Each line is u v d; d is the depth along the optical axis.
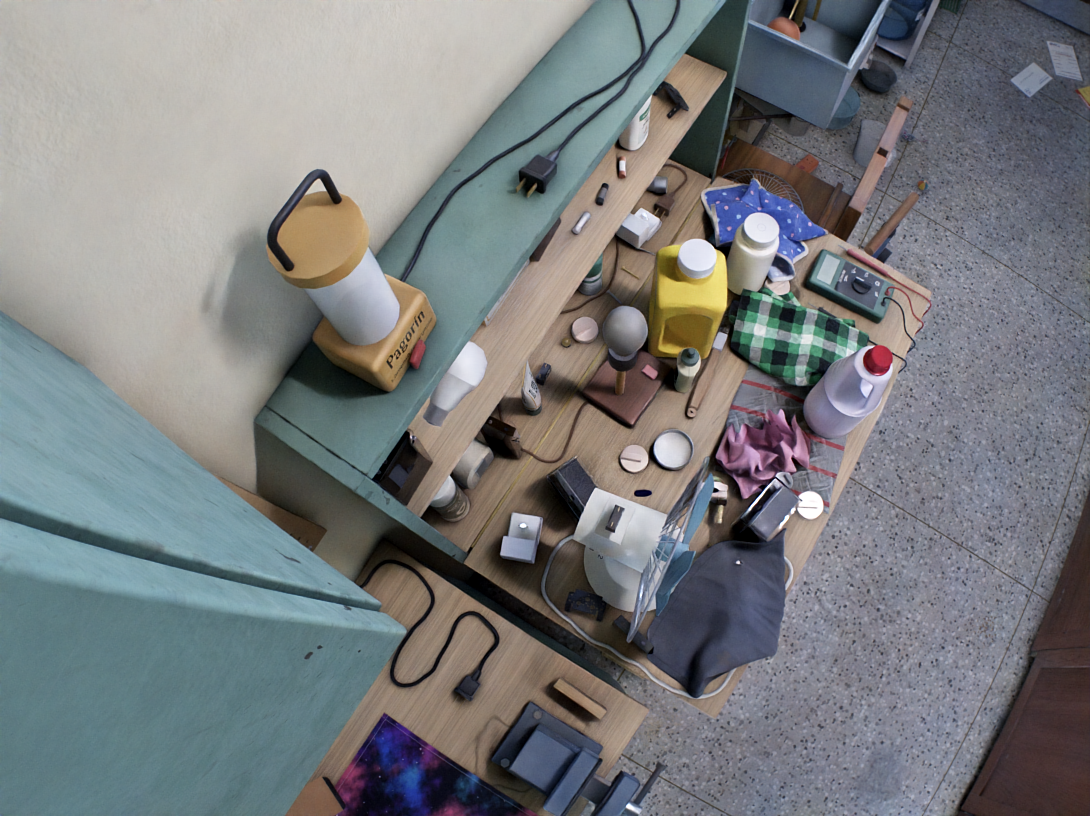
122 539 0.154
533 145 0.719
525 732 1.018
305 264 0.475
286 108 0.476
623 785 0.885
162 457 0.319
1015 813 1.367
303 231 0.484
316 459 0.634
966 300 2.120
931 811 1.667
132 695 0.152
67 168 0.340
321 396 0.652
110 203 0.383
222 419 0.608
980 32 2.485
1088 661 1.443
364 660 0.320
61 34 0.289
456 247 0.688
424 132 0.651
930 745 1.728
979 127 2.329
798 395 1.157
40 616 0.110
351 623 0.279
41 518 0.125
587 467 1.148
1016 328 2.077
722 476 1.127
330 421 0.644
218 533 0.244
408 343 0.623
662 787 1.771
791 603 1.892
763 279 1.169
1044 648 1.686
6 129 0.291
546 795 0.988
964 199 2.235
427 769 1.021
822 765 1.748
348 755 1.036
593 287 1.209
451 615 1.093
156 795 0.187
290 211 0.442
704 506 0.924
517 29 0.683
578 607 1.058
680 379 1.124
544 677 1.055
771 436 1.128
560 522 1.125
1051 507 1.894
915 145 2.314
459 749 1.030
